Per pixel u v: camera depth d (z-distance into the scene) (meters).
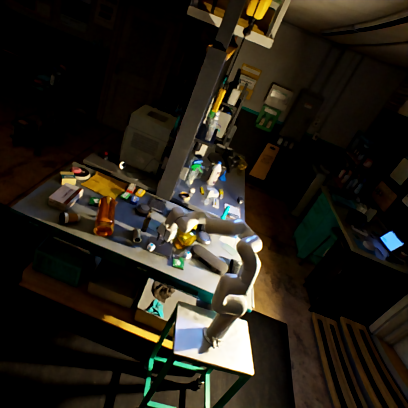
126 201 2.160
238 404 2.125
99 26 4.683
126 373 2.045
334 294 3.055
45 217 1.750
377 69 4.220
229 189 2.878
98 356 2.076
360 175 4.117
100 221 1.721
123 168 2.503
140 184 2.398
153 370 2.126
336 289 3.022
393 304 2.873
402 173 3.465
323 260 3.298
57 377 1.876
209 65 1.871
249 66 4.530
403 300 2.767
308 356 2.701
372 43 3.078
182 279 1.716
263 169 5.155
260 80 4.592
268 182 5.314
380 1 1.784
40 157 3.881
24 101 5.134
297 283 3.551
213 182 2.803
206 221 1.508
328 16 2.573
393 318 2.815
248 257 1.349
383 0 1.759
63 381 1.869
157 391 2.015
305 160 5.012
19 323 2.070
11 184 3.252
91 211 1.936
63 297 2.112
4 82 5.424
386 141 4.029
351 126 4.628
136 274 2.408
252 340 2.639
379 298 2.971
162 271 1.714
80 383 1.893
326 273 3.138
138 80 4.967
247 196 5.065
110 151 2.676
